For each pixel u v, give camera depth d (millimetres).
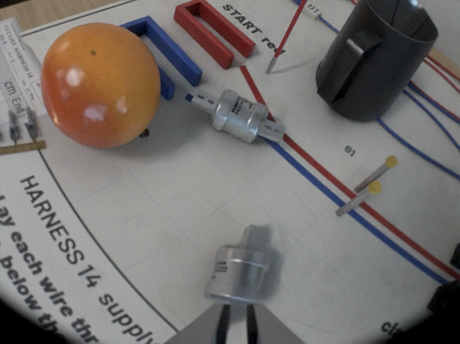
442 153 244
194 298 125
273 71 289
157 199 173
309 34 345
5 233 120
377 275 146
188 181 189
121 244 143
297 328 114
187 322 111
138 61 176
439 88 321
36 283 104
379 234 174
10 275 100
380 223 182
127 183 177
